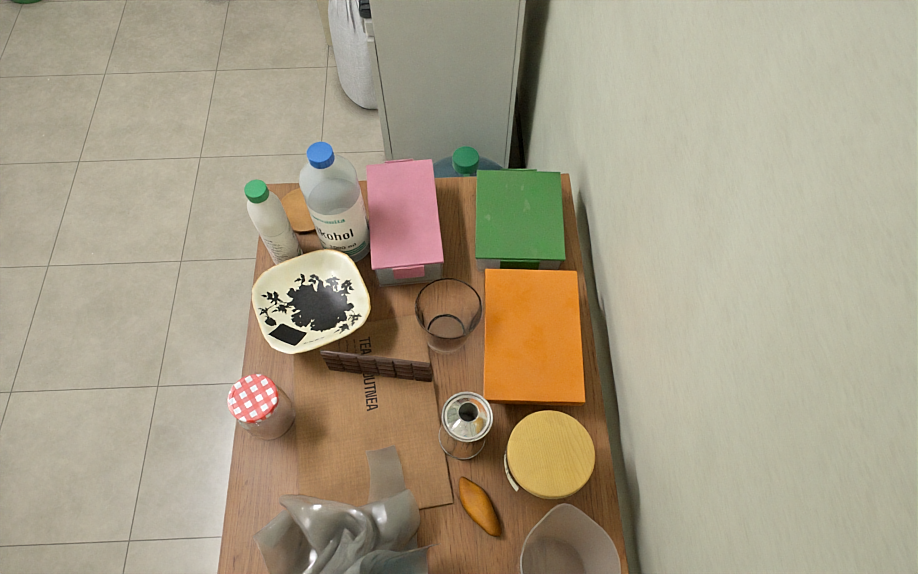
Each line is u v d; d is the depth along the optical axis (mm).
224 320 1823
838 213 402
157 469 1629
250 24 2387
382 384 954
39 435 1671
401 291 1031
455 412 818
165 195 2026
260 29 2375
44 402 1712
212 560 1529
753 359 523
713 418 608
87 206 2007
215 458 1641
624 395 922
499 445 915
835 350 411
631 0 817
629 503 917
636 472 875
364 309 943
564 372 898
